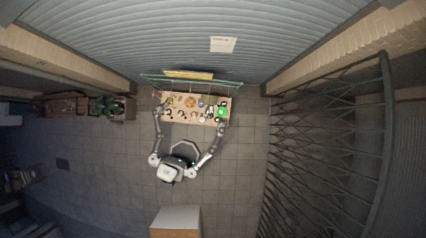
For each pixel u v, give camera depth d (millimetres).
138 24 913
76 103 2106
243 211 2833
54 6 465
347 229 2431
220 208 2828
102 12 695
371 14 446
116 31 954
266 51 1342
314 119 2782
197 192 2816
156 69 1956
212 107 1957
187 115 1993
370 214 586
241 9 788
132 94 2714
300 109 2775
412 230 749
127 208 2826
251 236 2856
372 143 2219
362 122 2536
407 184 1190
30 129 2761
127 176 2803
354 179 2632
